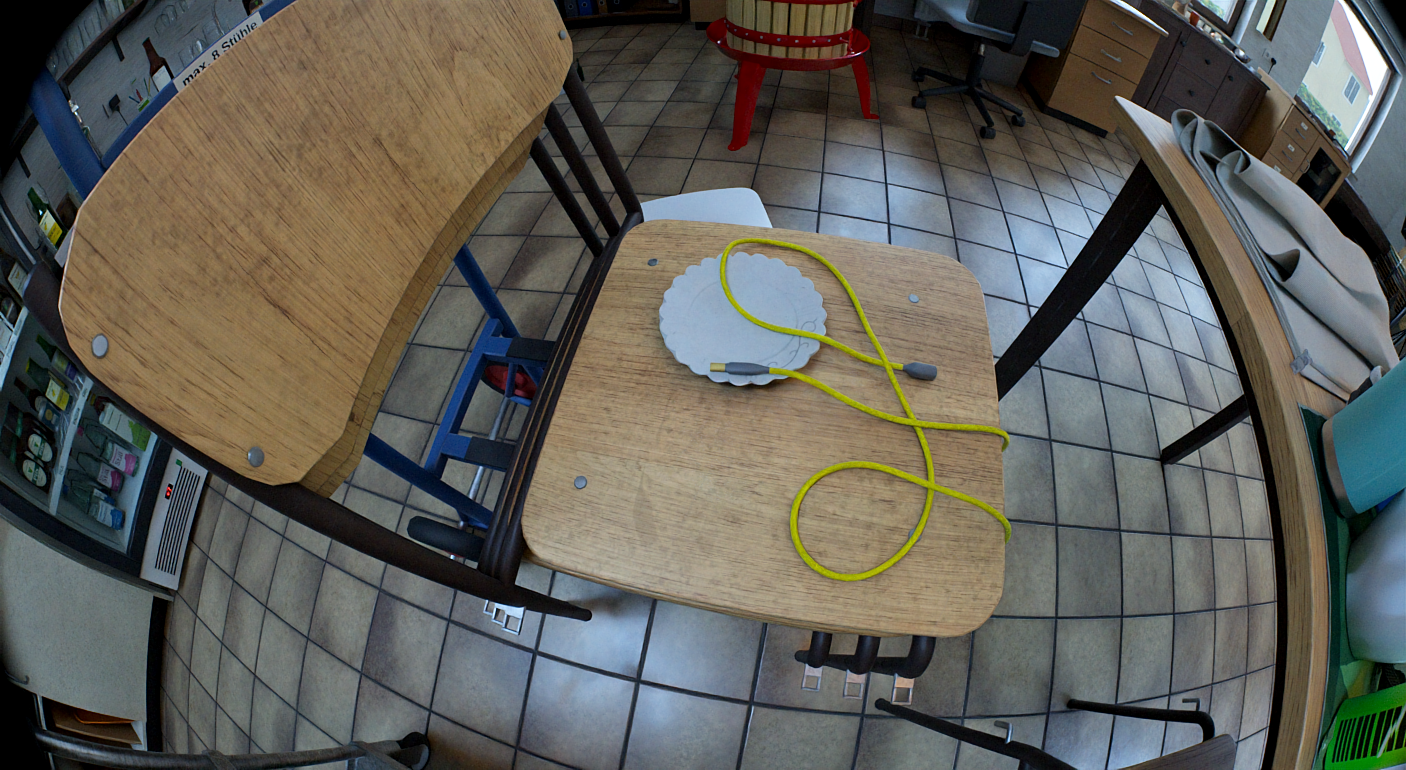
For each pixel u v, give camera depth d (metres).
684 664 0.774
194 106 0.081
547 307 1.125
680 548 0.351
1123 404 0.992
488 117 0.289
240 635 0.710
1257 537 0.790
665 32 1.978
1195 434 0.789
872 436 0.390
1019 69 1.685
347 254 0.203
